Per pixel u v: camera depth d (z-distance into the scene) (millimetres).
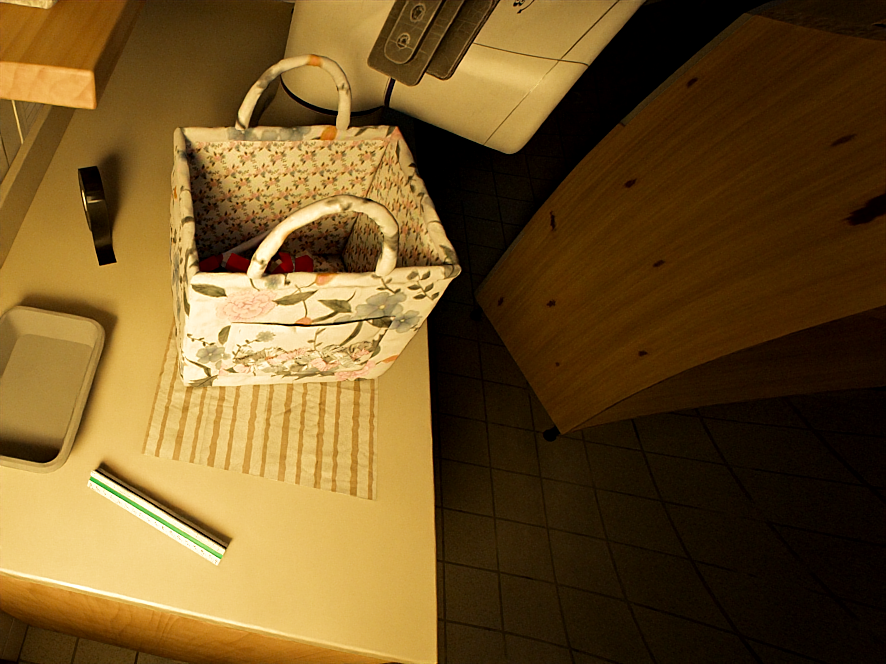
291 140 584
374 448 616
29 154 759
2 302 712
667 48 2473
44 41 230
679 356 1185
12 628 1184
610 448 1560
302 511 580
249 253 735
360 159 609
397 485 596
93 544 560
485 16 312
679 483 1514
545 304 1455
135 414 634
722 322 1126
